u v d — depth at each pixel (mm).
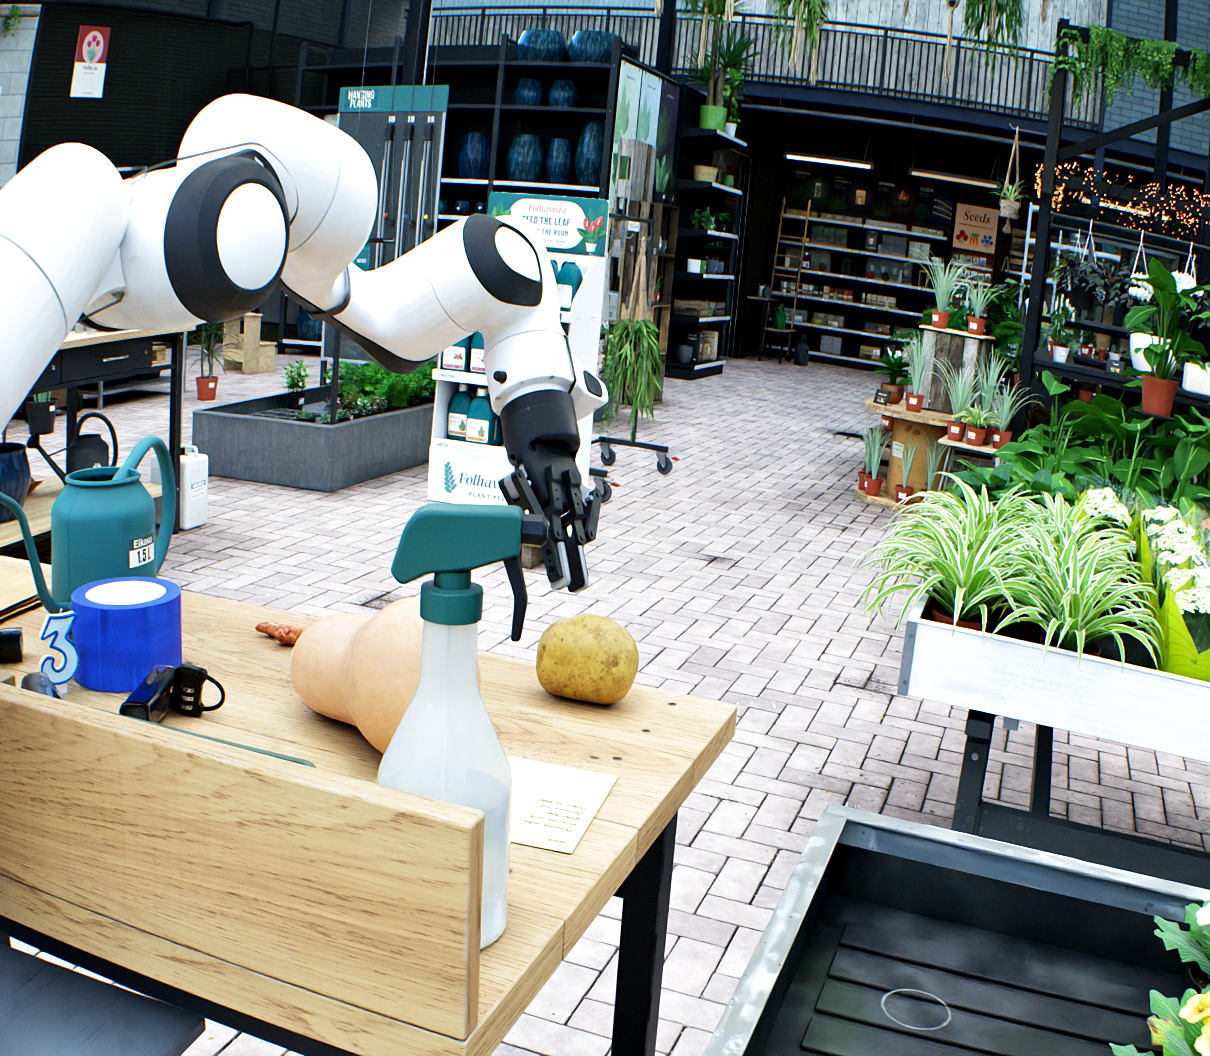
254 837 702
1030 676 2280
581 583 1219
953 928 1251
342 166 920
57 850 757
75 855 753
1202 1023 884
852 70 14329
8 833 769
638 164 10356
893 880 1269
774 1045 1035
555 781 1038
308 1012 728
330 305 1087
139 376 9237
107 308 823
